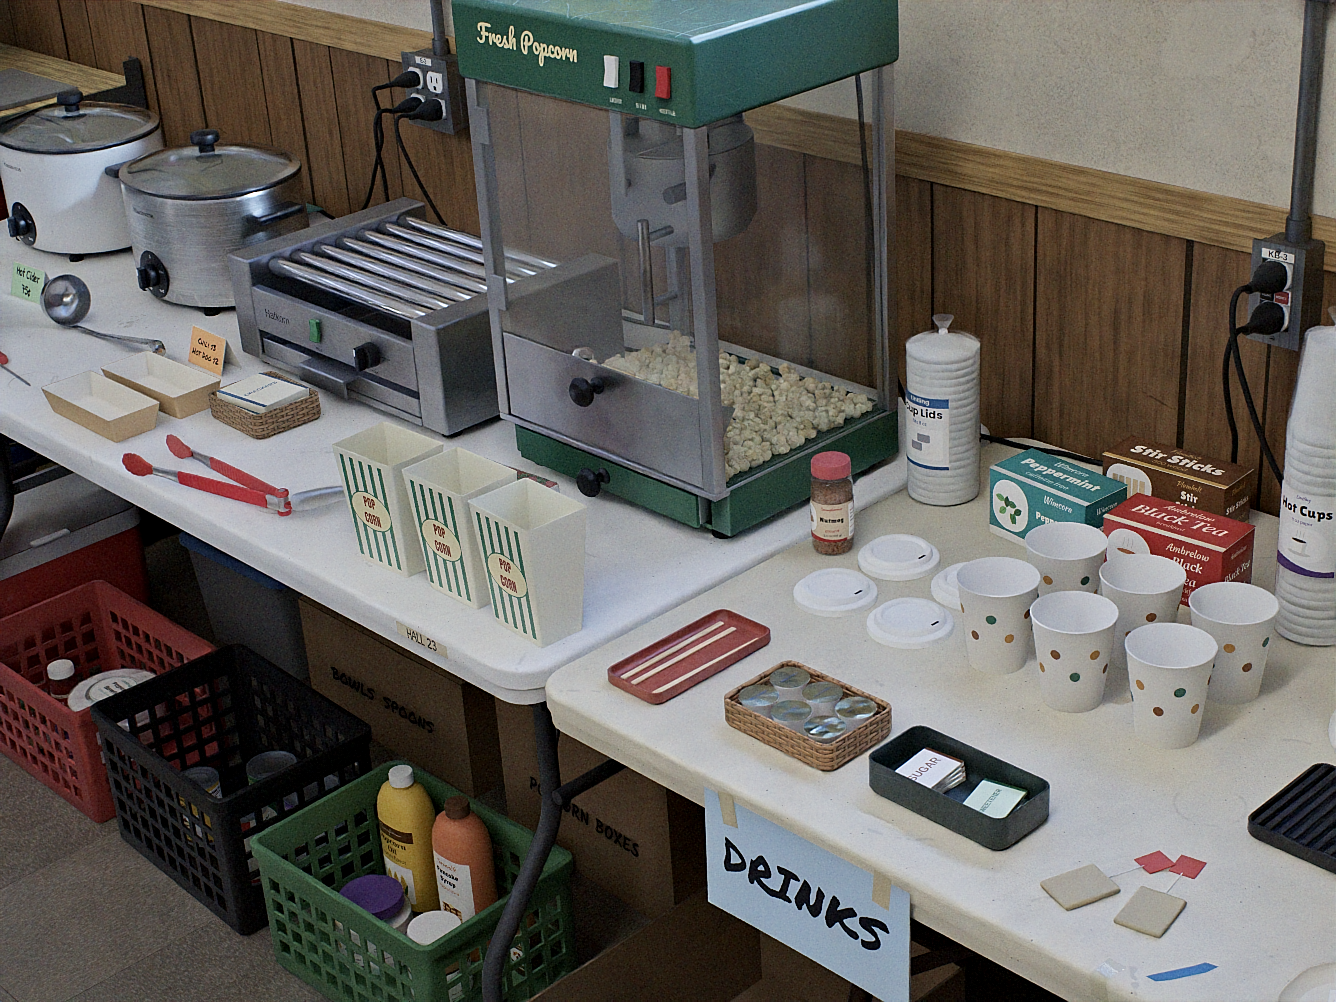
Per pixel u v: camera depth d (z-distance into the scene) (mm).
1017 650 1988
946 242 2491
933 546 2225
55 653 3598
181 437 2638
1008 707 1945
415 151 3219
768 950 2725
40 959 2900
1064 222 2352
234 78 3528
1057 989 1638
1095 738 1889
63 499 3546
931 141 2448
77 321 3030
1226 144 2165
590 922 2896
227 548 2424
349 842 2991
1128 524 2093
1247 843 1733
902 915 1738
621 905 2927
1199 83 2164
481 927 2601
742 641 2078
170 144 3764
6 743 3368
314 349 2709
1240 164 2162
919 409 2284
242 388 2666
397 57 3162
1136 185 2259
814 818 1805
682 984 2640
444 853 2764
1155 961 1606
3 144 3265
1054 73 2293
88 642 3638
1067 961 1616
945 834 1771
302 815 2826
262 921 2925
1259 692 1941
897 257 2557
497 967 2491
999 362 2496
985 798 1783
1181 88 2181
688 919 2611
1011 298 2447
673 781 1924
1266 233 2161
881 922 1761
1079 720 1917
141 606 3393
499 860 2823
